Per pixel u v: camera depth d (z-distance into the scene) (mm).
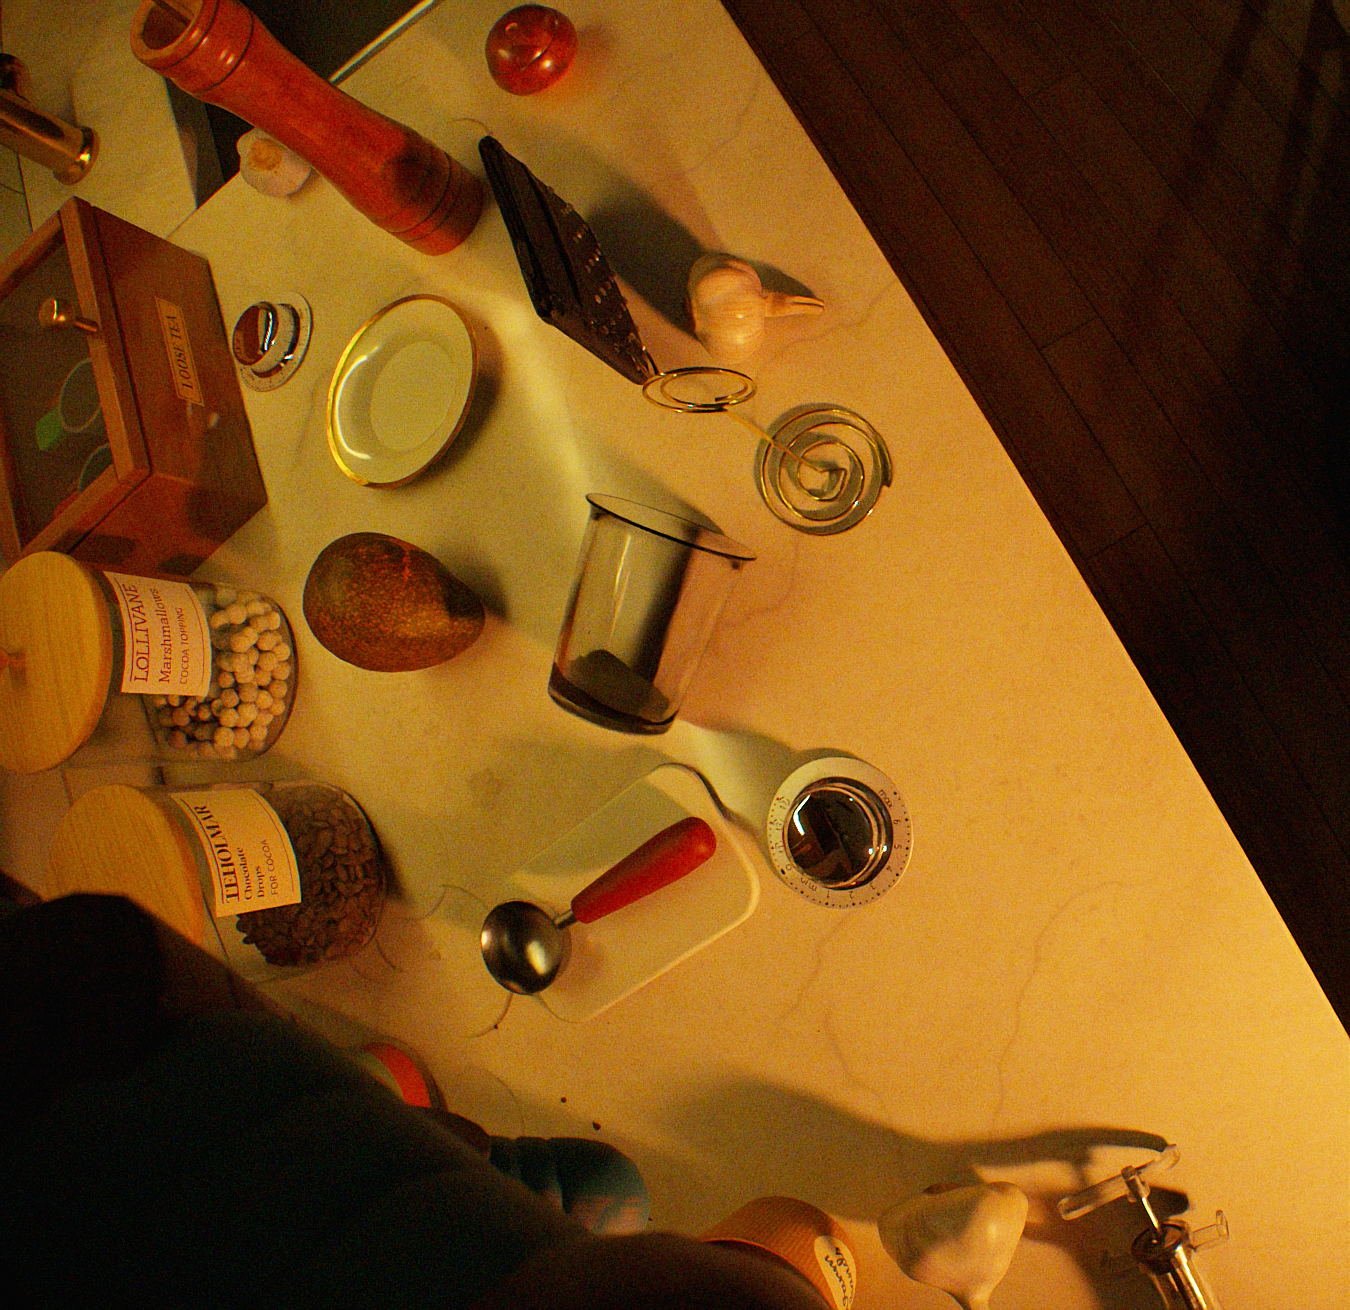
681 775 452
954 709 442
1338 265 1341
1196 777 421
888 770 444
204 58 334
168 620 419
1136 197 1402
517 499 492
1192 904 416
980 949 428
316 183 552
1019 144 1442
